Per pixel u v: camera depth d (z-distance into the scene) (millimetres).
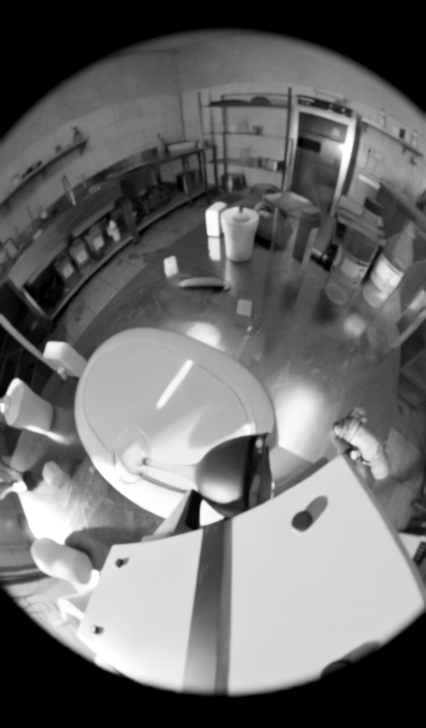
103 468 205
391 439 896
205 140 1595
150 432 220
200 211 2101
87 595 89
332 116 558
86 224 1226
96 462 210
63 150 614
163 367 256
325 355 288
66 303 1539
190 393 240
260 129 1296
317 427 242
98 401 237
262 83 651
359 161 985
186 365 256
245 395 237
